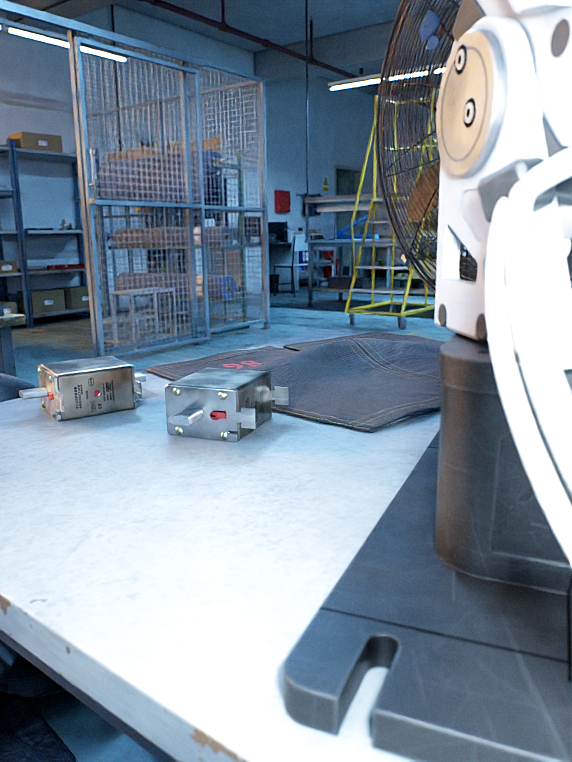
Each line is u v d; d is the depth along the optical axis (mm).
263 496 265
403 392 422
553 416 99
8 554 218
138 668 159
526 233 128
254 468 297
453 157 191
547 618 161
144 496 267
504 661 145
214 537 229
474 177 185
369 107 11804
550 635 154
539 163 147
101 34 3891
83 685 171
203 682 154
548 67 156
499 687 136
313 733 138
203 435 341
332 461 305
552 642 151
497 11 179
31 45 6250
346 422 357
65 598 191
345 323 6112
